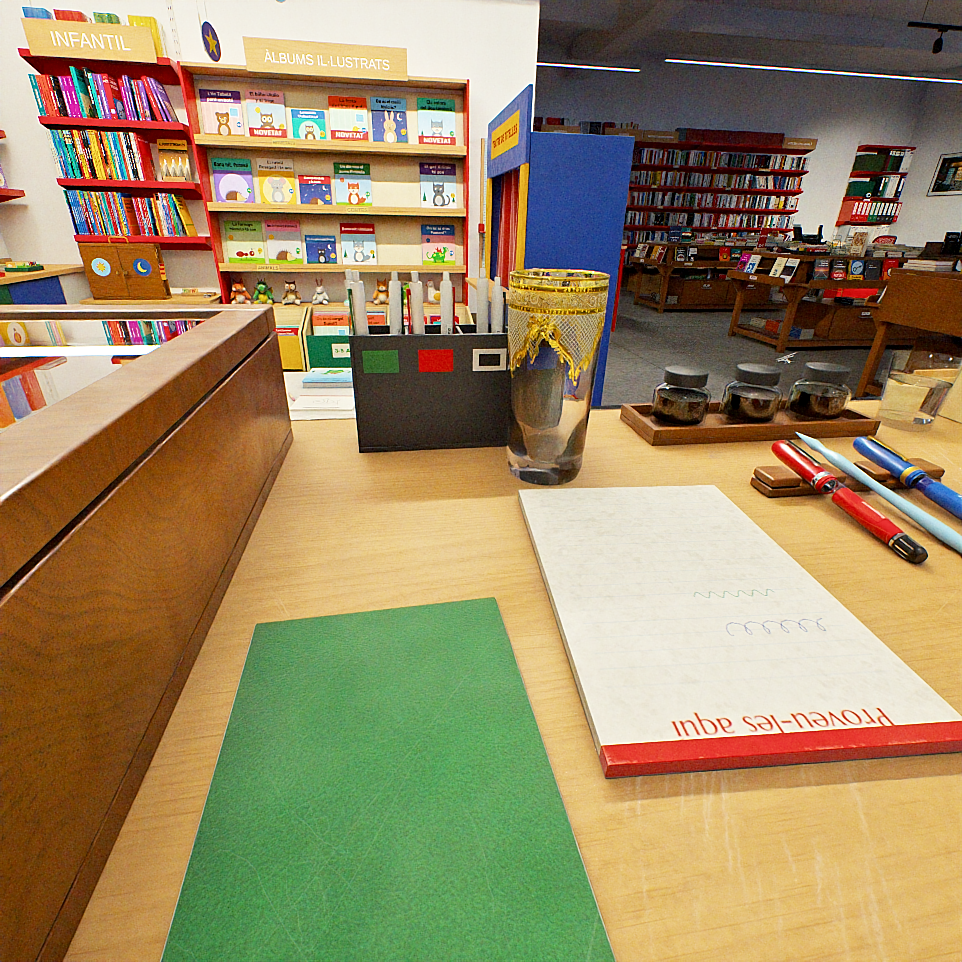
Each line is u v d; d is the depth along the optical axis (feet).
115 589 0.563
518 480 1.319
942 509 1.225
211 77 10.039
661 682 0.712
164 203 10.249
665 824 0.568
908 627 0.858
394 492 1.248
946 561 1.032
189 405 0.786
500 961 0.450
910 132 29.654
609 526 1.077
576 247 6.770
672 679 0.717
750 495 1.270
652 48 25.412
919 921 0.493
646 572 0.937
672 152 27.508
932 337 11.708
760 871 0.529
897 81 28.366
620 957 0.464
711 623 0.820
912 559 1.015
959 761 0.643
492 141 8.082
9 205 10.418
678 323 21.183
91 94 9.362
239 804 0.566
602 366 7.558
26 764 0.422
